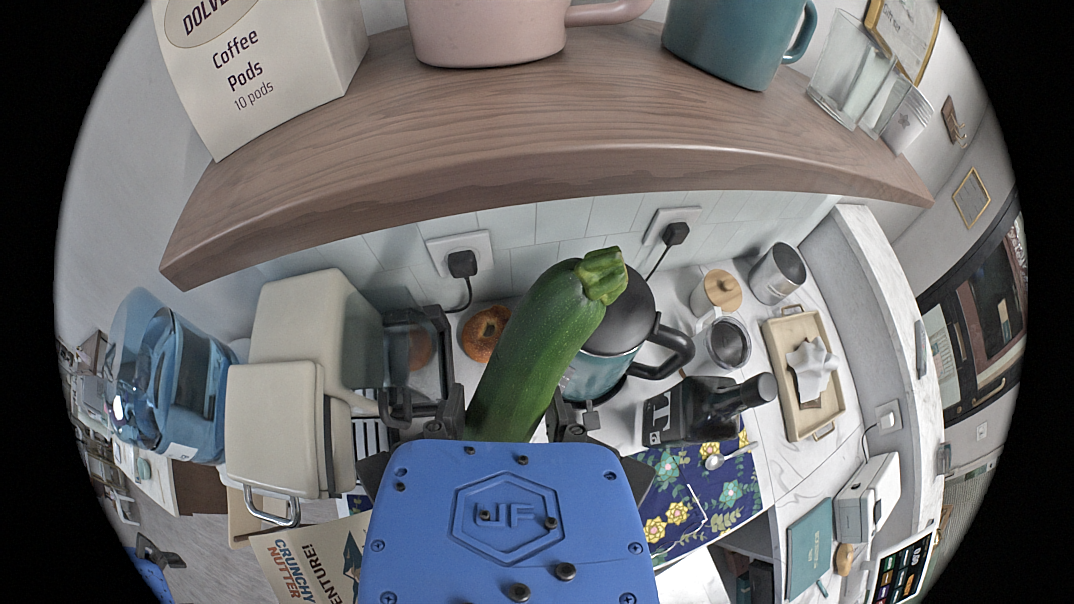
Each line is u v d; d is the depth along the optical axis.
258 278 0.349
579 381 0.378
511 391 0.153
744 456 0.433
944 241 0.587
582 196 0.097
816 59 0.195
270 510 0.608
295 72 0.076
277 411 0.208
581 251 0.484
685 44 0.118
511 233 0.409
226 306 0.372
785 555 0.316
